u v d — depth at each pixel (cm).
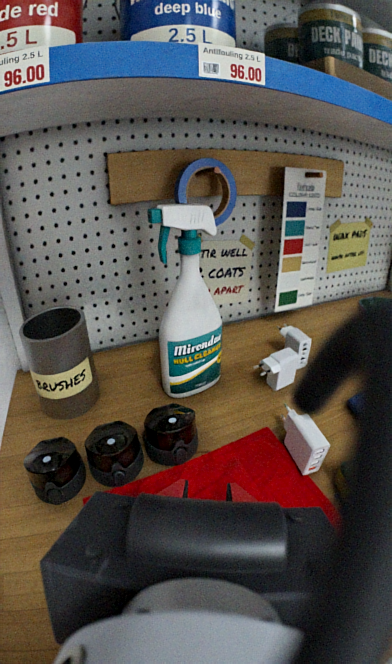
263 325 67.3
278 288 61.5
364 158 62.5
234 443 39.9
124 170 46.1
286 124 48.3
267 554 8.5
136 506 9.9
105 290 56.0
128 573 8.1
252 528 9.1
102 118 39.0
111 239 52.3
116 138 45.1
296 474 35.0
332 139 57.7
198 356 45.5
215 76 22.2
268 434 40.9
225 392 49.1
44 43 19.8
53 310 46.3
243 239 61.2
